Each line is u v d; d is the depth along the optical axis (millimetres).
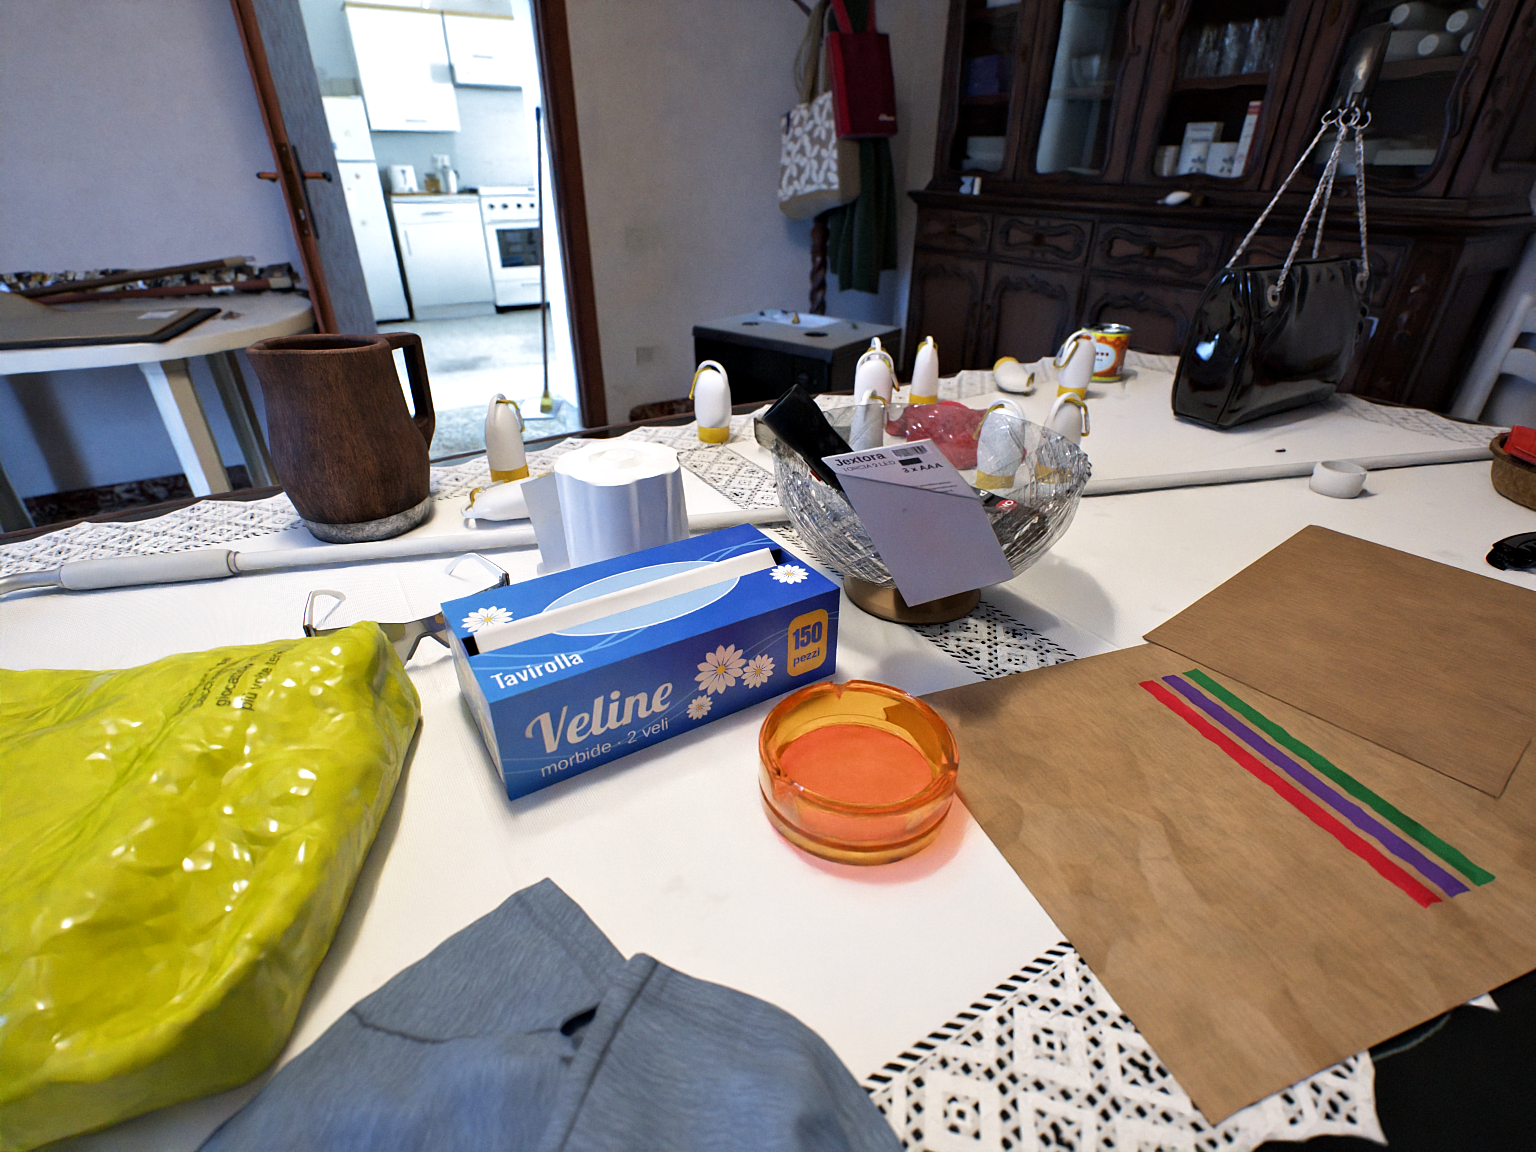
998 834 408
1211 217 2157
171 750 348
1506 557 672
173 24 2310
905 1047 311
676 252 3391
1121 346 1206
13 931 275
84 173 2348
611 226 3204
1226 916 364
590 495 563
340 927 358
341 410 650
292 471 663
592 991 323
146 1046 262
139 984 288
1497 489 832
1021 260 2797
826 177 3038
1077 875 384
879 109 2959
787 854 397
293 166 1963
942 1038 315
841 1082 295
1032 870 387
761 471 880
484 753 462
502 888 377
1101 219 2485
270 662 398
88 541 709
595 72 2934
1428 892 376
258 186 2570
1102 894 375
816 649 515
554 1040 298
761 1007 322
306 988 324
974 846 402
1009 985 335
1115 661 548
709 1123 273
